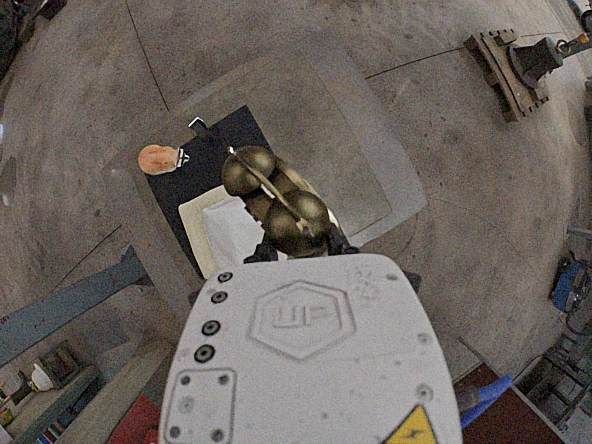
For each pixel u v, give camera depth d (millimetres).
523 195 1174
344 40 1055
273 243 164
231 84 520
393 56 1066
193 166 547
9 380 1676
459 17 993
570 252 1218
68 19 917
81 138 1108
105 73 1048
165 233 571
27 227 1188
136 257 1113
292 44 512
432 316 1280
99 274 802
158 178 550
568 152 1115
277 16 1030
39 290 1270
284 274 102
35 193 1150
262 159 169
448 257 1227
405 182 564
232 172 167
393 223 578
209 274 564
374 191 559
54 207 1169
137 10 977
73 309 584
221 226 518
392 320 70
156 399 895
